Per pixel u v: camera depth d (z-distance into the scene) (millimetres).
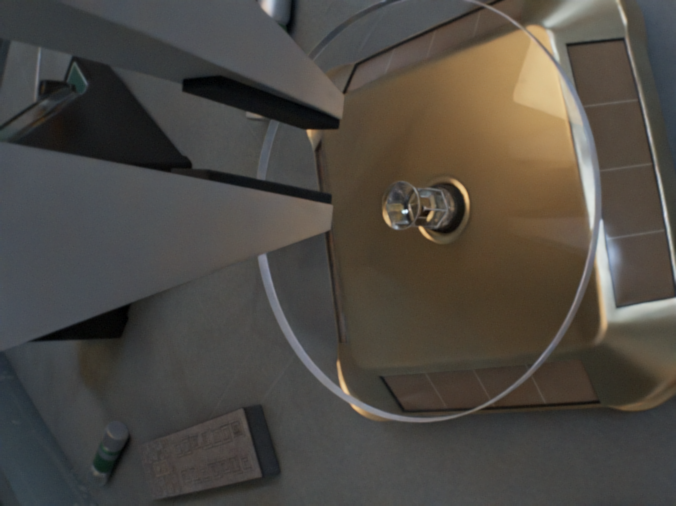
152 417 340
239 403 287
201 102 305
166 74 95
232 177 98
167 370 328
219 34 87
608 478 174
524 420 193
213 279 299
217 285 297
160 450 317
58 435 438
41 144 272
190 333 312
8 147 59
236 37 90
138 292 79
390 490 229
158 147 309
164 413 332
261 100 101
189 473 299
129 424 359
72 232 68
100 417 386
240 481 272
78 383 407
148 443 325
